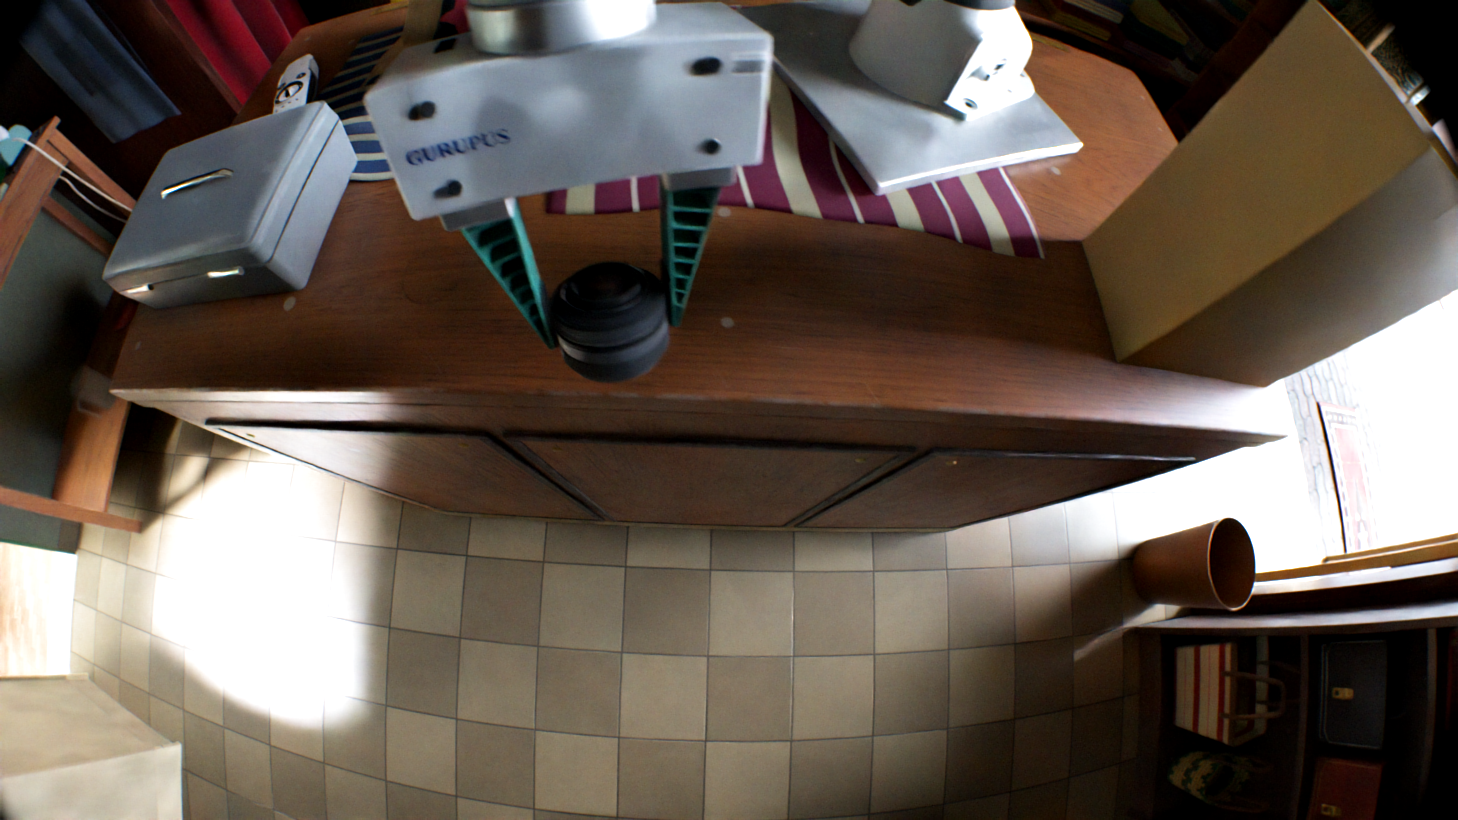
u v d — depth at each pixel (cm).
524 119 14.5
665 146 16.7
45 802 41.3
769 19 44.4
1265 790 69.8
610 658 109.1
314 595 108.7
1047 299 37.3
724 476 57.8
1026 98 43.3
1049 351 35.9
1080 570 117.7
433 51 14.2
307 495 115.9
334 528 113.9
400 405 36.1
